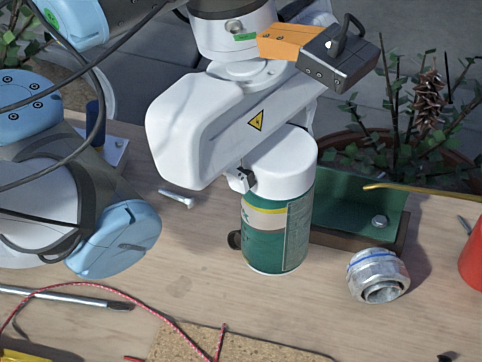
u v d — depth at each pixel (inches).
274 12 32.39
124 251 37.69
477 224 43.48
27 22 68.10
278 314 43.35
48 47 83.03
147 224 37.26
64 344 41.45
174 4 30.06
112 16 28.84
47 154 36.11
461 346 43.20
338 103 100.44
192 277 44.14
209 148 32.99
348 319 43.53
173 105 32.47
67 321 42.15
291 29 31.73
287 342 42.51
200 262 44.69
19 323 41.87
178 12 32.47
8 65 72.61
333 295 44.24
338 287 44.54
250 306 43.47
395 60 69.10
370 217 45.80
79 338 41.69
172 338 41.92
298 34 31.36
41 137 38.25
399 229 45.73
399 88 70.32
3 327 41.09
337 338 42.87
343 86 30.38
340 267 45.24
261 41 31.96
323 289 44.39
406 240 46.56
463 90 103.33
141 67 101.04
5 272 43.39
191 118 31.88
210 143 32.95
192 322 42.69
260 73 33.54
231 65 34.03
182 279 44.03
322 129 97.98
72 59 82.54
